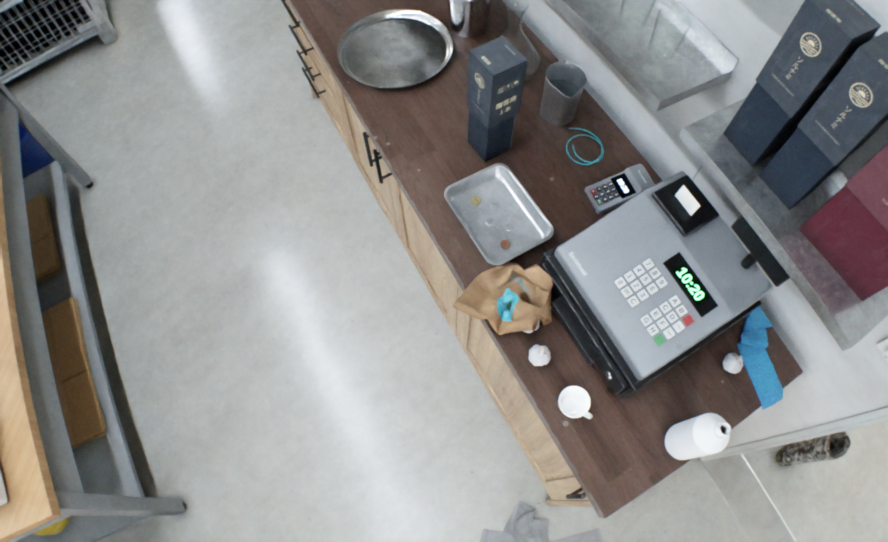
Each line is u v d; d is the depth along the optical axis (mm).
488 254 1346
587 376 1218
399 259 2375
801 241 889
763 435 1536
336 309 2281
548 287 1242
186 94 2810
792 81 775
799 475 1946
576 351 1243
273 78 2836
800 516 1876
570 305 1198
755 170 952
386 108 1544
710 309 1074
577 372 1222
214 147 2648
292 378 2158
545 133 1503
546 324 1270
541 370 1226
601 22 1114
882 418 1038
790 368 1211
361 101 1557
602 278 1159
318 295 2308
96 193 2549
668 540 1870
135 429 2058
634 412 1180
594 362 1212
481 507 1945
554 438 1174
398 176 1445
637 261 1147
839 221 805
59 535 1649
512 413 1777
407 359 2190
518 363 1234
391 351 2205
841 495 1898
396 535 1904
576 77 1443
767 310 1305
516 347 1249
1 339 1318
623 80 1443
